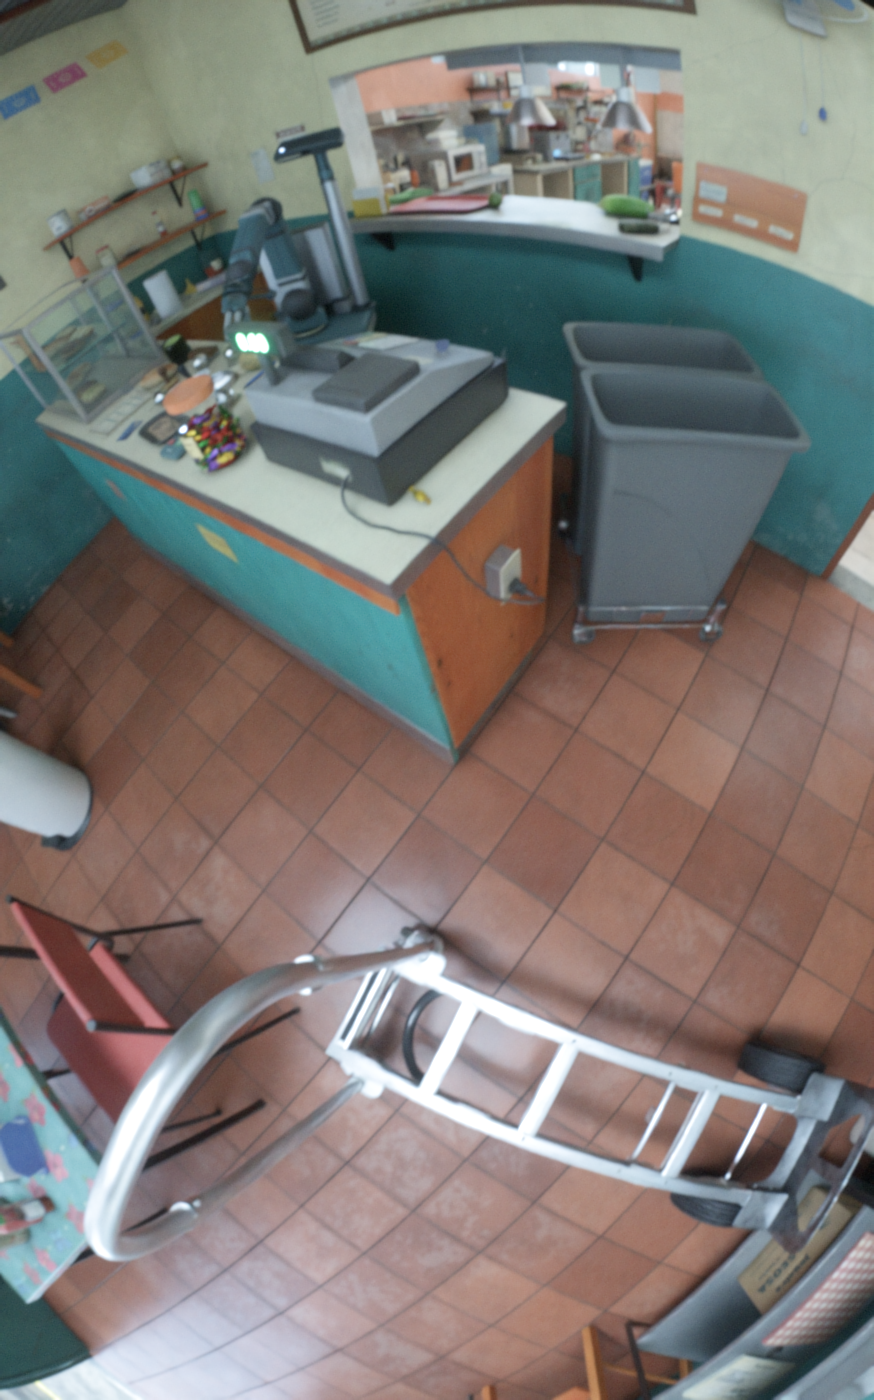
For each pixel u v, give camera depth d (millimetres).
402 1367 684
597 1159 823
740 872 1280
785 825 1304
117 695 1936
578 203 1214
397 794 1564
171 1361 628
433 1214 998
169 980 1410
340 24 579
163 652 1983
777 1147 892
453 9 460
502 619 1240
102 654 2058
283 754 1687
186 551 1613
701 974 1185
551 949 1299
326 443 766
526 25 474
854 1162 532
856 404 1015
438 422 773
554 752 1537
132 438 1134
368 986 1093
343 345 815
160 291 1686
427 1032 1252
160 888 1551
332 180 940
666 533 1158
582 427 1212
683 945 1231
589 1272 825
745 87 392
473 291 1586
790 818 1309
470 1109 931
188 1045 294
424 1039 1245
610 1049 937
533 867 1404
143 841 1635
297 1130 667
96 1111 1216
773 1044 1045
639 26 345
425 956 1092
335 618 1115
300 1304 851
